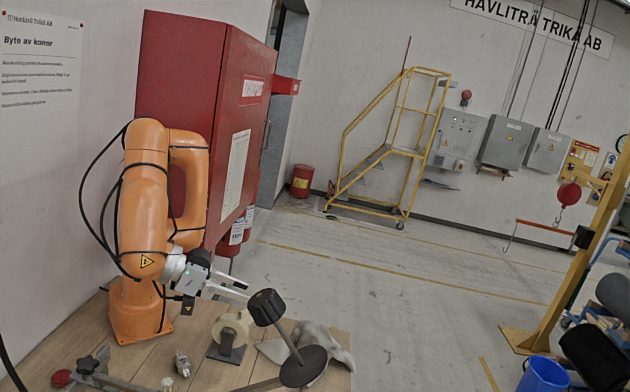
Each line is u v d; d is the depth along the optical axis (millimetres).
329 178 4915
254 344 832
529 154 4500
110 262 913
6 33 438
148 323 748
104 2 642
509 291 3388
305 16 3368
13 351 586
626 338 1595
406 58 4338
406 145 4690
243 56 927
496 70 4294
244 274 2666
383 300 2753
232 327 751
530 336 2446
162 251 571
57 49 558
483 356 2321
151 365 698
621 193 2008
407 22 4199
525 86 4324
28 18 472
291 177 4950
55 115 598
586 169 4579
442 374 2078
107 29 678
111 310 763
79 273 780
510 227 4954
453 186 4824
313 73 4479
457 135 4386
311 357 476
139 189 555
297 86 1761
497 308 3010
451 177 4785
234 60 862
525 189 4759
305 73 4362
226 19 1329
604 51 4071
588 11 3939
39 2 483
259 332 876
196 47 807
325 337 801
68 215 701
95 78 685
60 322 733
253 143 1304
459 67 4322
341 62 4412
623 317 1700
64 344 679
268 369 768
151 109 862
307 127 4707
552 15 4006
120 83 778
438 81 4398
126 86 805
